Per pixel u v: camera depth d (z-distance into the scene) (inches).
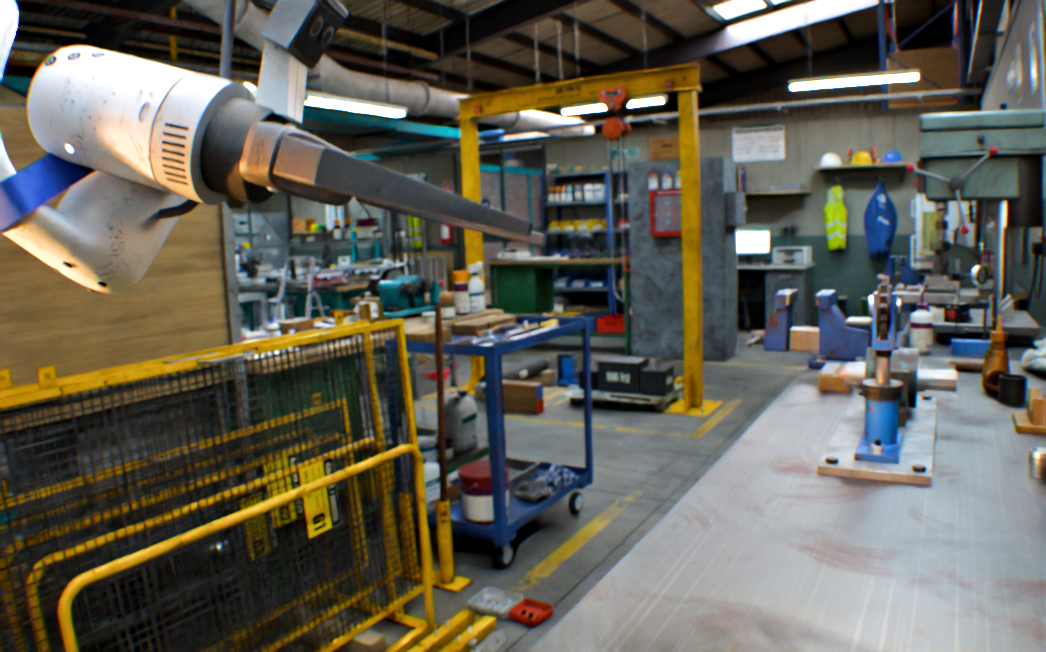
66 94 15.91
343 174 13.81
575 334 289.23
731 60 698.05
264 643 80.00
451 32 466.96
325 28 16.76
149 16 258.59
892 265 149.16
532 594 99.11
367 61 362.76
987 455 39.27
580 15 509.23
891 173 299.50
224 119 15.96
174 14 322.51
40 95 16.00
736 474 39.56
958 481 35.79
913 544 29.22
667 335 267.66
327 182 13.80
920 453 39.28
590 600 26.82
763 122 324.81
